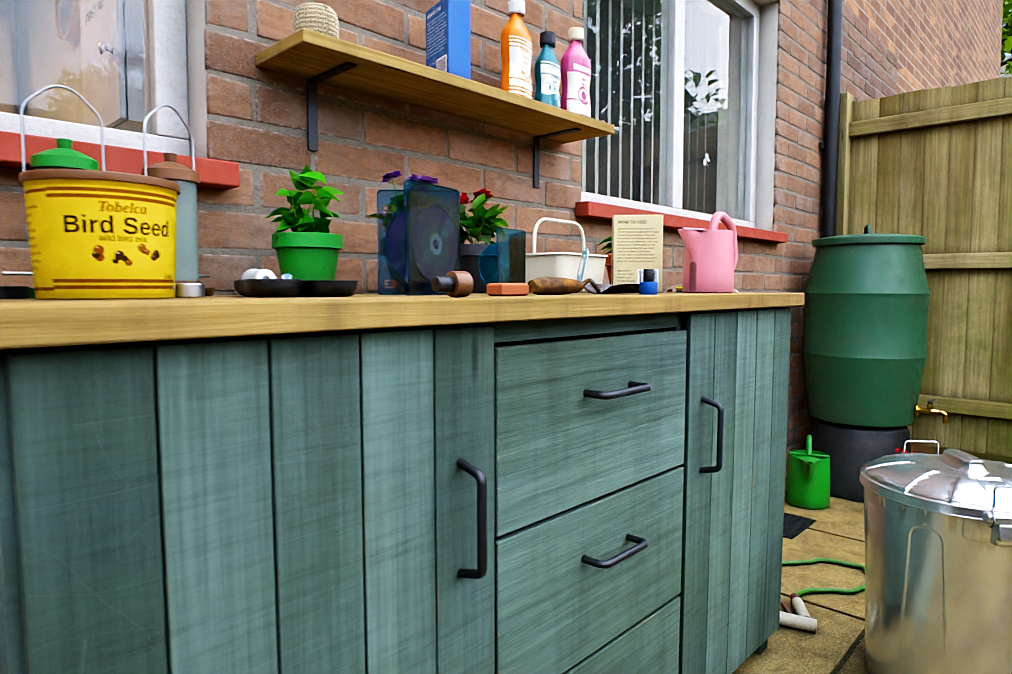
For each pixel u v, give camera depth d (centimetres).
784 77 282.7
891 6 401.9
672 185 235.8
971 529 128.1
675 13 231.2
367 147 131.0
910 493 135.9
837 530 242.1
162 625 54.5
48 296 65.8
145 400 52.7
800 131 299.6
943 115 291.5
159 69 110.0
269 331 57.9
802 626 169.7
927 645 135.5
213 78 108.0
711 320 124.7
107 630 51.5
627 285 114.2
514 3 144.8
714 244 144.0
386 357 70.0
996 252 281.1
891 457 156.4
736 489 137.1
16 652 48.5
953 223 295.3
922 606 135.7
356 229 129.9
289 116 118.2
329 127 124.2
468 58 128.1
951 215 295.7
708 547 128.9
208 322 53.9
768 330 145.1
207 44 107.1
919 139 302.4
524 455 87.2
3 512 47.6
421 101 134.5
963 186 291.6
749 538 143.6
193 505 56.0
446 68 126.6
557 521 93.1
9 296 71.6
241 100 111.7
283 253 105.0
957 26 556.3
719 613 134.4
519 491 86.8
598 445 99.5
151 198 68.7
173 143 112.3
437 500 76.4
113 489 51.3
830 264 278.0
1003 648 128.9
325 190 106.6
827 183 316.9
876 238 265.0
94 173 64.3
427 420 74.6
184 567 55.6
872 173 317.2
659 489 113.7
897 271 264.1
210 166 104.1
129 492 52.2
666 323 115.9
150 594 53.7
